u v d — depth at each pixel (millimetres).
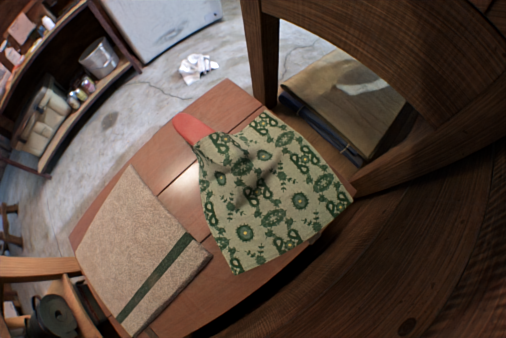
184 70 1026
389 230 266
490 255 51
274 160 395
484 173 109
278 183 395
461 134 138
